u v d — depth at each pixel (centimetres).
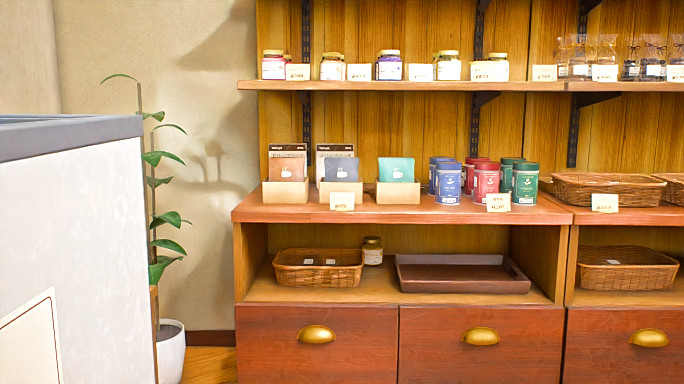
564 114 174.8
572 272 140.0
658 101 173.6
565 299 141.3
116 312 76.4
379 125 176.4
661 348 141.2
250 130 179.7
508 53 171.7
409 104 175.0
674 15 168.9
